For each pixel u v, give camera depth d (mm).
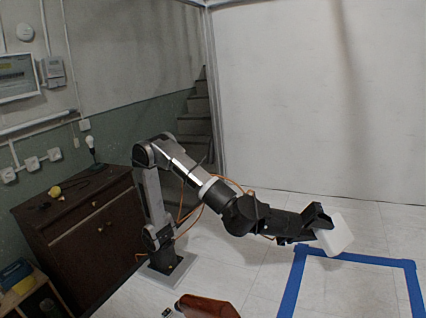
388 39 669
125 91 1864
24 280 973
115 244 1371
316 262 657
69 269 1068
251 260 714
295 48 845
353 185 922
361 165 876
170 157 487
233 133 1120
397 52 669
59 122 1360
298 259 683
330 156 931
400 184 811
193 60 2793
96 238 1238
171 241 683
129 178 1497
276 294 576
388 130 780
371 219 787
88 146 1583
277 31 855
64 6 1260
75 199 1139
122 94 1837
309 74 855
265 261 700
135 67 1936
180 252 766
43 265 1178
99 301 602
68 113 1346
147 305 585
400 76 691
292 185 1068
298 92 905
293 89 912
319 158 956
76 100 1459
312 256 683
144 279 679
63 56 1324
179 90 2576
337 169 937
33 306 1170
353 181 917
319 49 801
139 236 1574
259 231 449
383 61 705
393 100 734
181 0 786
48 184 1313
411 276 515
